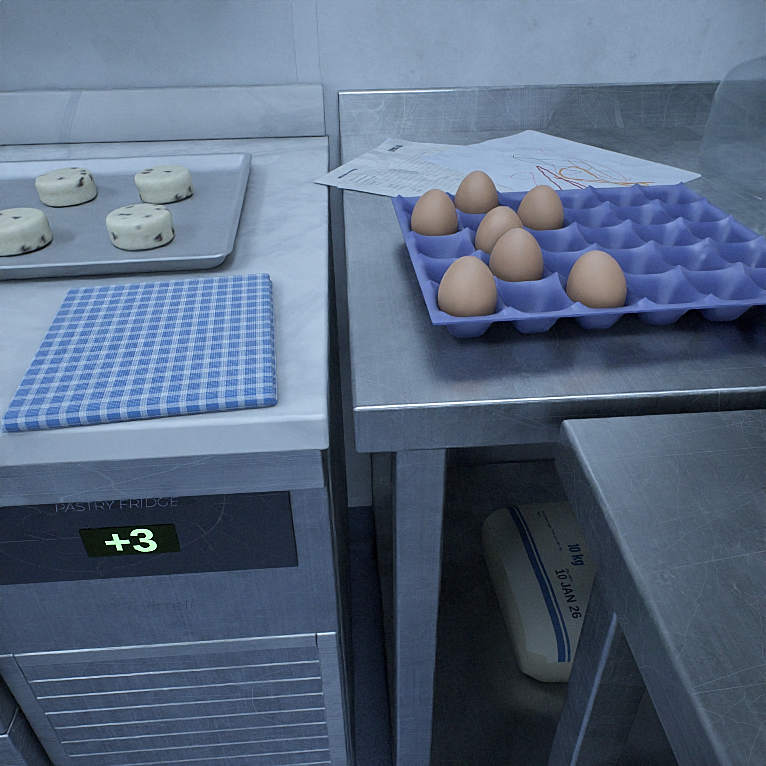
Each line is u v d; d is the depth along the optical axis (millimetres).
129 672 650
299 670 668
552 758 586
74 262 574
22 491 449
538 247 525
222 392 427
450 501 1271
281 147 937
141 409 417
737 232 608
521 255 516
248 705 697
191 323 502
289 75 958
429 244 597
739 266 530
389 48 948
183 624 615
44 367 453
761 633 292
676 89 984
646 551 330
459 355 482
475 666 988
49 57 924
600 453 391
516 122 995
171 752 737
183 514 532
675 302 521
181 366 453
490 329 512
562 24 947
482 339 500
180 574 577
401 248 641
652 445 397
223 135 971
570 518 1094
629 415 449
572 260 565
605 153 894
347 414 1307
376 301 552
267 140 969
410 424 440
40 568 554
